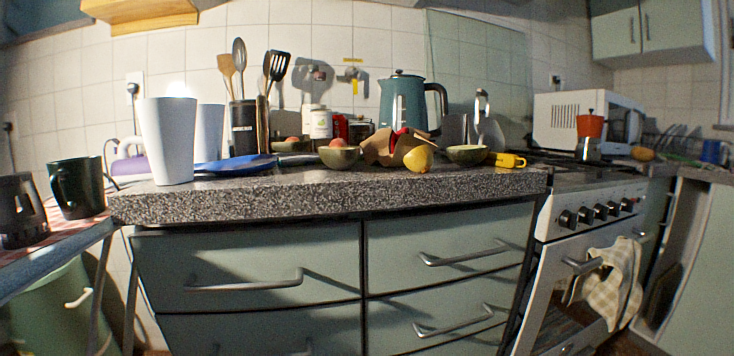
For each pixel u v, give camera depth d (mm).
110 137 674
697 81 729
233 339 343
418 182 338
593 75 1157
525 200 441
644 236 482
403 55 878
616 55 965
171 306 307
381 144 463
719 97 636
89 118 635
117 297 784
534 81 1049
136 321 825
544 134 985
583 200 446
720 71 605
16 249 154
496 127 753
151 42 648
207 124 406
